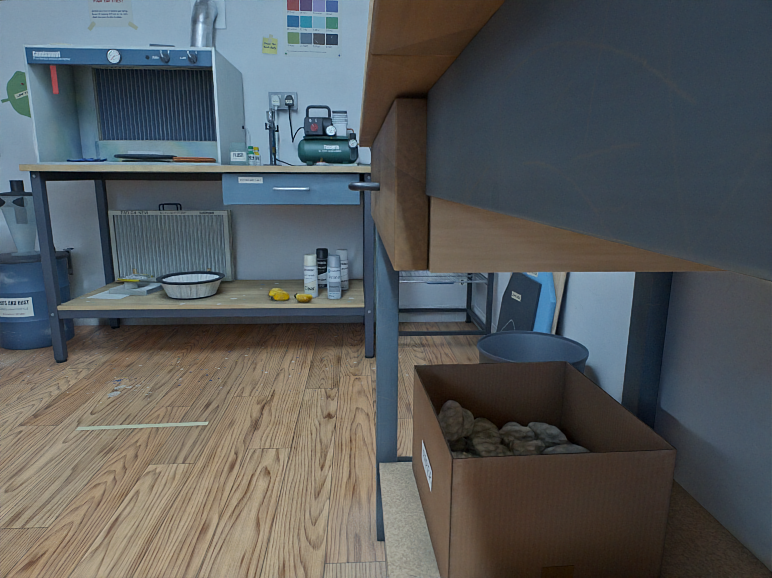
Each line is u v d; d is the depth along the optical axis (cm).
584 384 101.8
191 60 210.8
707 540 90.1
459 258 40.6
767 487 87.2
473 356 241.8
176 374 218.1
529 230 40.4
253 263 288.7
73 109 243.8
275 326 288.8
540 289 179.1
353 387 205.5
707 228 7.8
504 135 18.3
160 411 183.7
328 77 270.7
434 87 34.4
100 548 116.0
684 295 108.9
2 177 272.0
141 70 247.5
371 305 233.6
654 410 115.5
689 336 107.4
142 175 268.0
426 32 22.6
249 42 265.1
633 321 116.5
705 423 102.7
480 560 75.1
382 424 112.5
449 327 288.5
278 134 275.2
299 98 272.1
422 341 263.6
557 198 13.6
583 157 12.0
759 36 6.8
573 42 12.5
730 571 83.0
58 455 154.5
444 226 40.0
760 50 6.7
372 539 119.3
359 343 260.0
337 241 288.7
